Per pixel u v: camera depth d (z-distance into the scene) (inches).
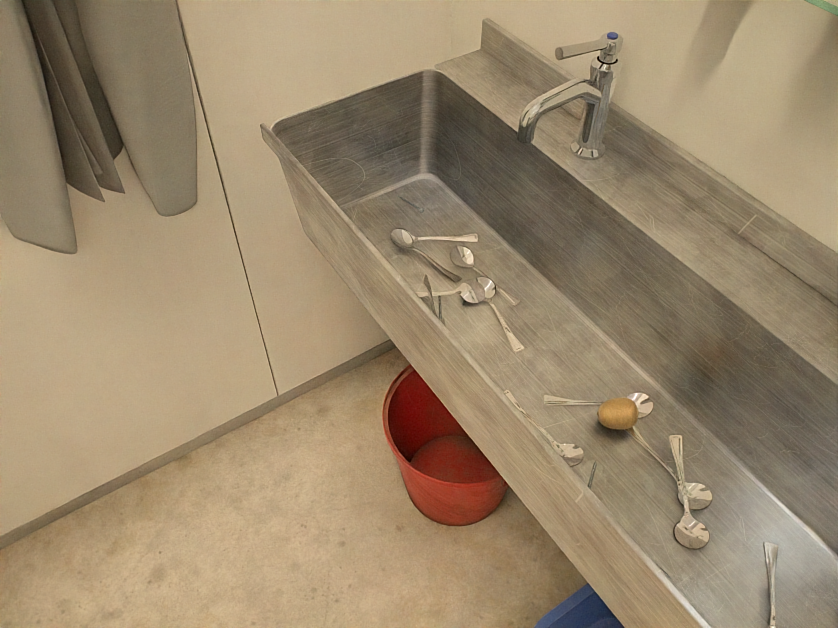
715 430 34.91
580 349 38.78
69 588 54.33
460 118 43.65
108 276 45.47
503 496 59.61
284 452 62.17
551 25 39.85
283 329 58.67
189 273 49.11
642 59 35.37
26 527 56.36
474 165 44.15
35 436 50.78
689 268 32.73
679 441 34.00
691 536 31.74
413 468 49.63
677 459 33.60
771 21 28.88
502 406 27.91
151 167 36.26
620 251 36.09
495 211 43.99
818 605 29.91
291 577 55.01
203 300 51.49
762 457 33.02
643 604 25.99
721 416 34.26
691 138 34.87
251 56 41.22
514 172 41.06
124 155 40.72
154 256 46.50
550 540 57.13
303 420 64.33
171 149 36.34
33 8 29.14
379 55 46.31
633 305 36.67
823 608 29.84
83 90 31.83
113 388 52.07
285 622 52.82
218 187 45.84
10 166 32.85
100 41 31.35
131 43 31.66
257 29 40.35
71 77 31.41
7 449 50.08
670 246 33.59
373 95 42.71
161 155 36.08
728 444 34.52
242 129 44.05
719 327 32.47
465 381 31.08
